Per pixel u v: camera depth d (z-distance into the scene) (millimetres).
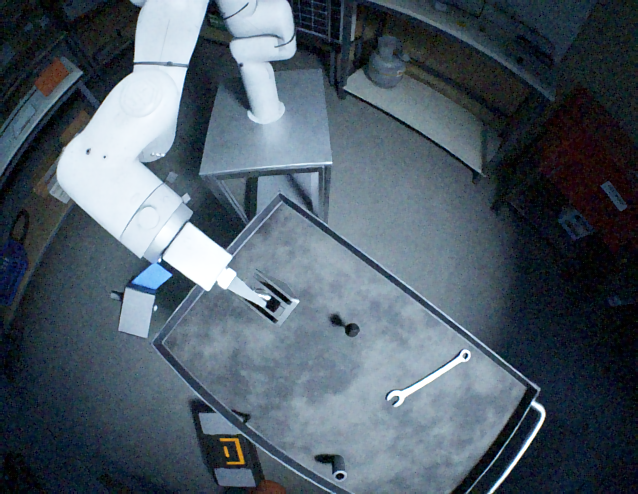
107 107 168
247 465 959
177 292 1427
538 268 1405
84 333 1337
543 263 1413
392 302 571
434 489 416
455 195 1573
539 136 1258
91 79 2275
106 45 2077
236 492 1046
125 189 194
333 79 1816
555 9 568
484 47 817
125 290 200
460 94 1586
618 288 876
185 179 1655
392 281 578
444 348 534
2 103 1150
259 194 1319
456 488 408
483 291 1382
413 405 497
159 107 189
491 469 1008
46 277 1462
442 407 490
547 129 1103
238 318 568
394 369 526
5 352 1081
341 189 1596
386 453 462
